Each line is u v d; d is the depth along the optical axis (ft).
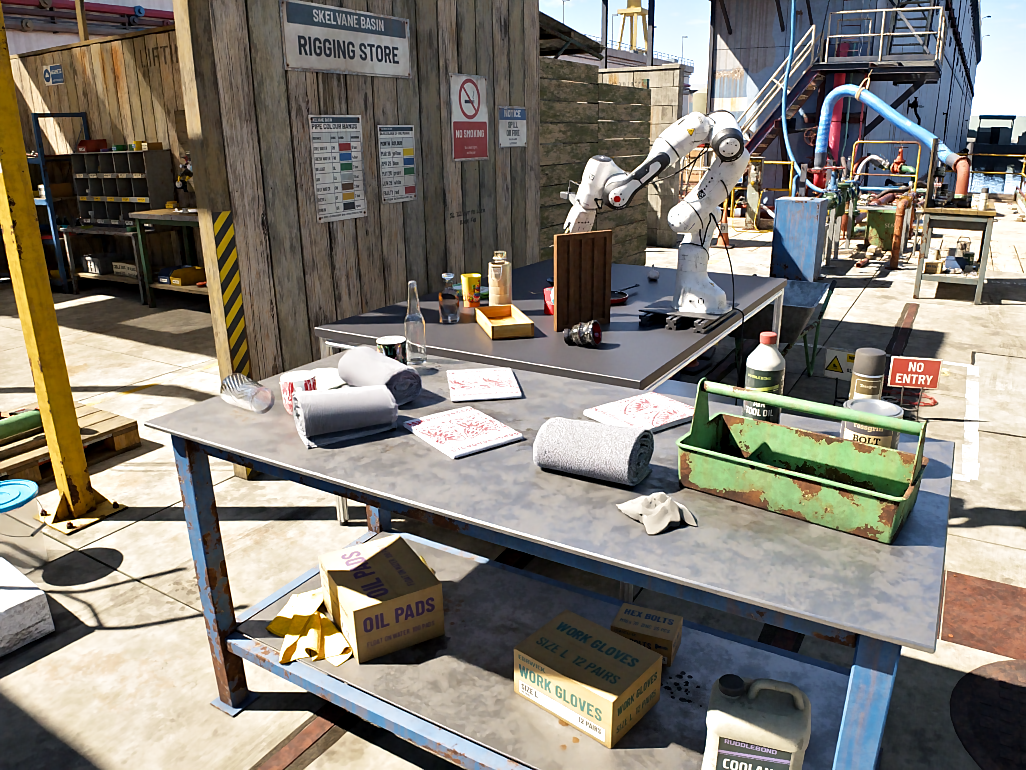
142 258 22.766
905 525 4.170
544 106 17.835
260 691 6.984
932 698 6.712
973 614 7.870
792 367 16.413
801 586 3.634
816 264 24.702
